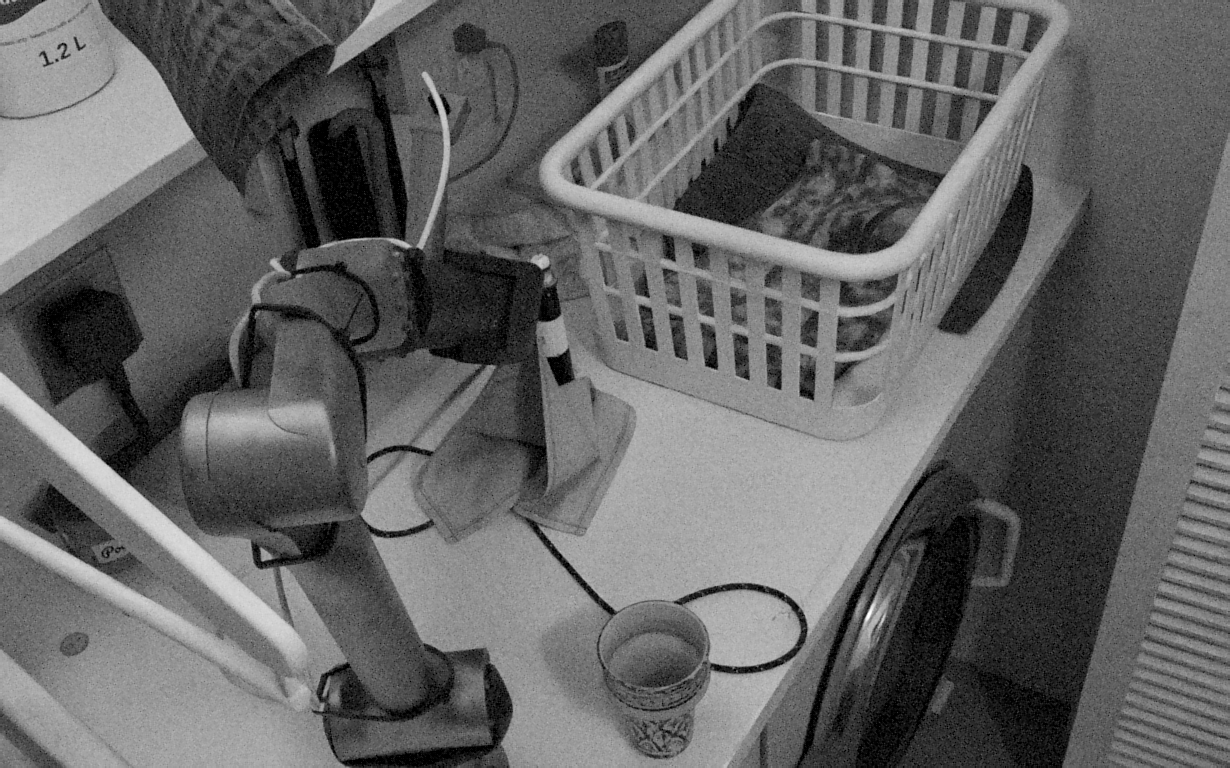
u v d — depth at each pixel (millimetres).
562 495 1182
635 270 1363
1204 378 1273
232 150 579
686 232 1093
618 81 1634
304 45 502
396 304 792
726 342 1181
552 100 1726
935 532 1457
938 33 1466
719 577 1098
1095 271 1538
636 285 1371
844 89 1579
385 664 779
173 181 1297
